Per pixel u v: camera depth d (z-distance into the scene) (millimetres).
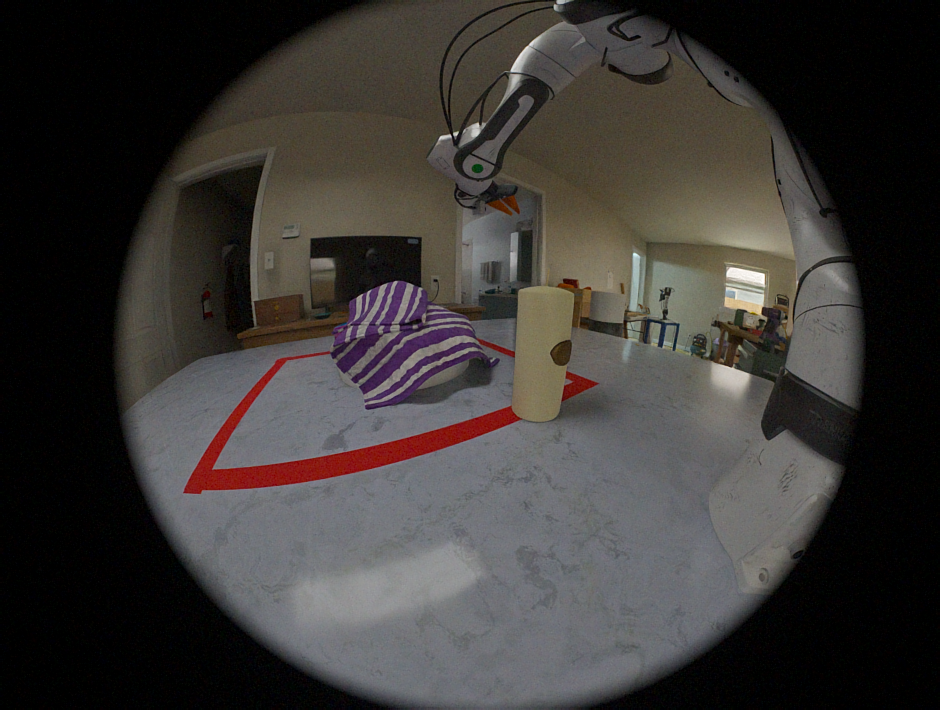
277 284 939
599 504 144
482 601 73
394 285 407
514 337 775
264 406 239
